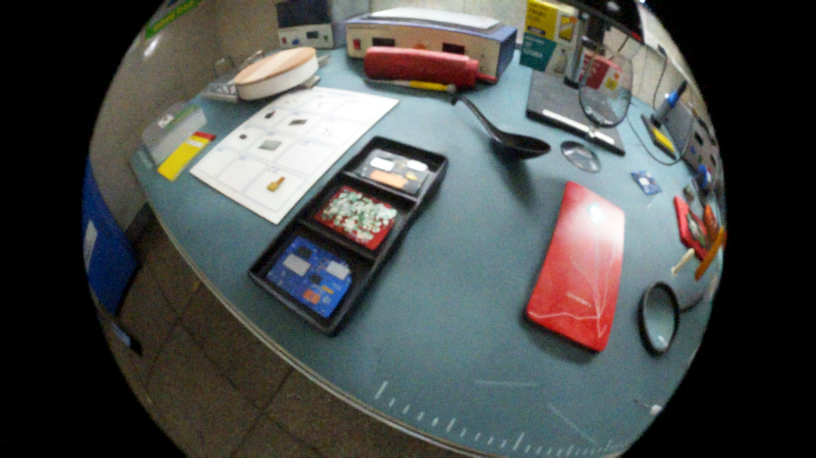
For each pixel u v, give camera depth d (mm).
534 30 427
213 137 328
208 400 649
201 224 231
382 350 166
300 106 364
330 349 165
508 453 113
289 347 164
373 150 287
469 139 306
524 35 444
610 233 208
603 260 191
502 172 271
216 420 598
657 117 355
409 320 179
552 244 204
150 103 932
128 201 998
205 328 849
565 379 142
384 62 379
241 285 192
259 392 721
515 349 162
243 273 199
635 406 105
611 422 105
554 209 240
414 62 367
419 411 139
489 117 340
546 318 165
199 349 785
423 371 156
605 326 154
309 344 166
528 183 261
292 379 771
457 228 227
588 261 192
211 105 422
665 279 178
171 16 653
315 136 310
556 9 357
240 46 1176
